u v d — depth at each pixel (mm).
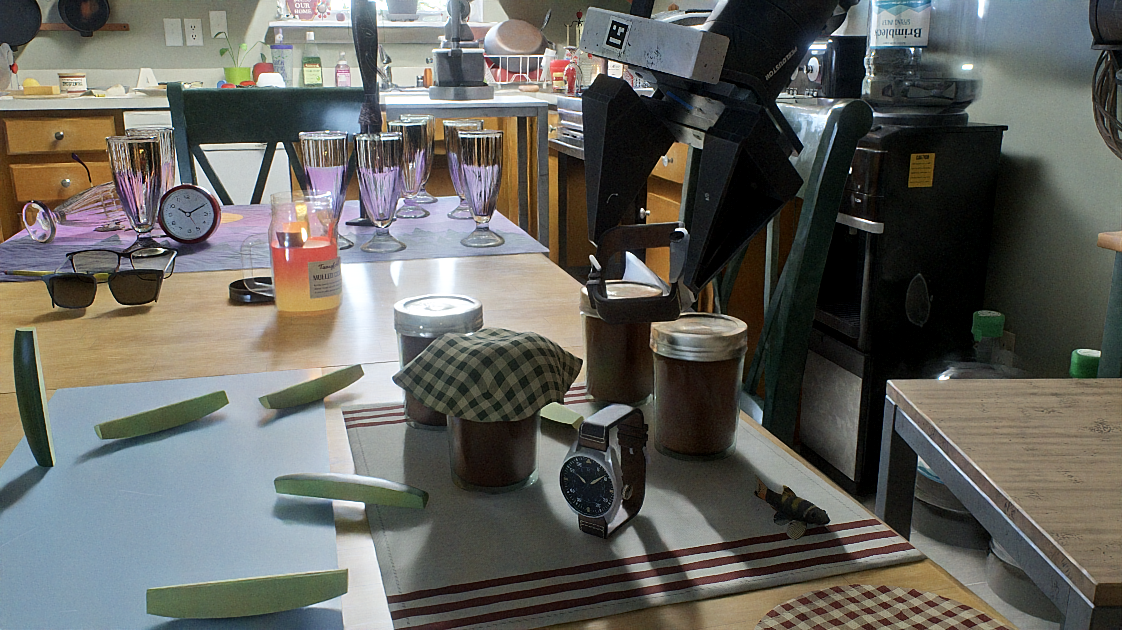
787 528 614
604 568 572
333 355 989
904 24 2142
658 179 2801
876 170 2162
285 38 4328
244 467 711
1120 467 768
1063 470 763
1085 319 2096
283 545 597
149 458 728
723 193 528
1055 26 2119
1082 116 2064
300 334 1065
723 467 712
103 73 4176
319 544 598
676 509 646
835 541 602
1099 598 601
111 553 588
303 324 1105
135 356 989
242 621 517
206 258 1467
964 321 2309
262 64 4234
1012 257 2300
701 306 2565
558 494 669
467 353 639
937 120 2186
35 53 4109
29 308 1182
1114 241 1513
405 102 3252
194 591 517
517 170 3868
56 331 1081
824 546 597
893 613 525
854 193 2255
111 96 3795
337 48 4417
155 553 588
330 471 711
